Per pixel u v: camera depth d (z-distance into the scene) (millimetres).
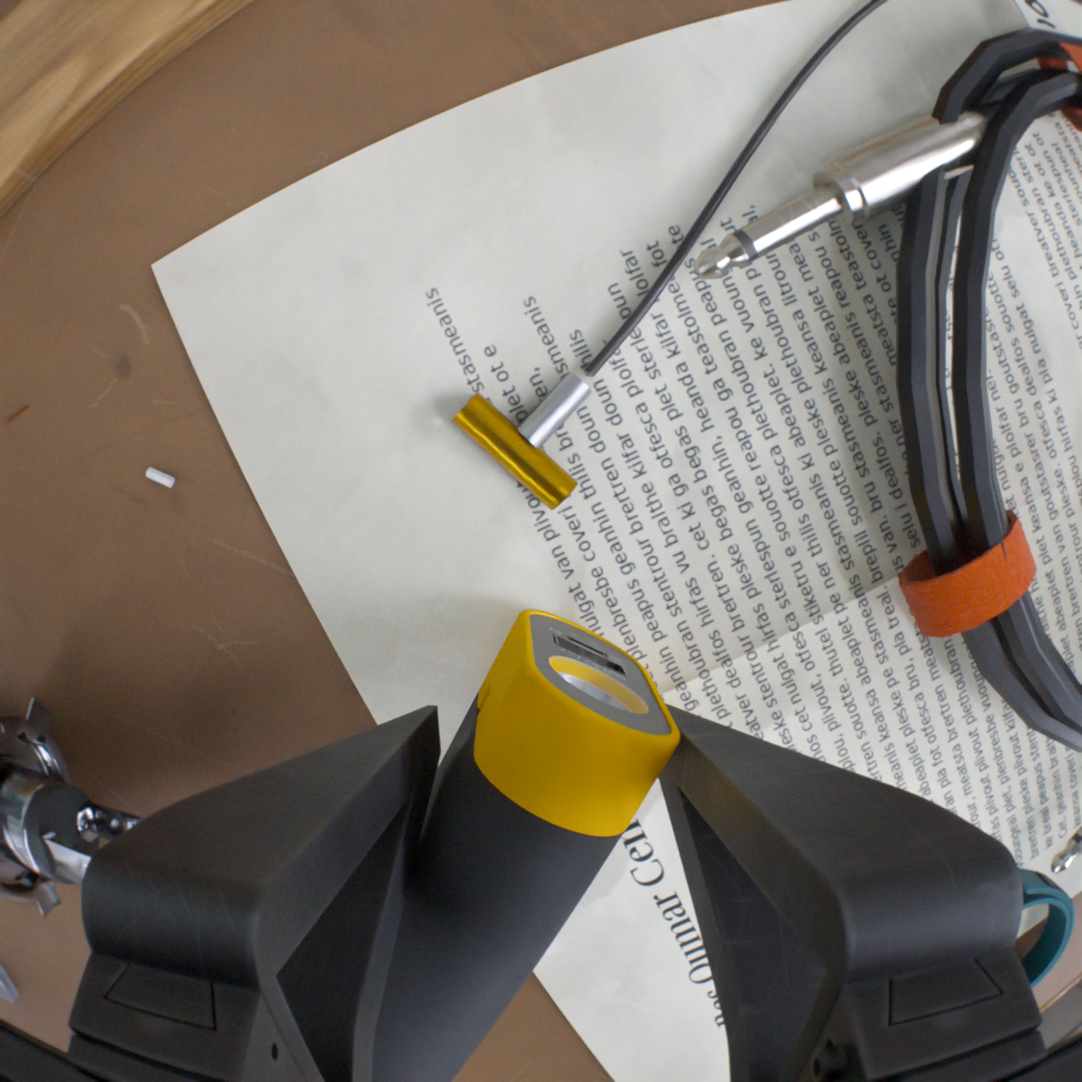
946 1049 55
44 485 150
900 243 142
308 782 98
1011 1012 57
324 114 142
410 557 156
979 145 134
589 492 157
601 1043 178
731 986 97
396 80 142
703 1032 180
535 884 112
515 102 144
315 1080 74
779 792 94
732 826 98
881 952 65
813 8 143
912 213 138
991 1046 54
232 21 137
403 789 118
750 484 158
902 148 133
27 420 148
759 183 149
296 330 148
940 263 144
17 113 122
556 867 112
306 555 155
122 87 132
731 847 99
